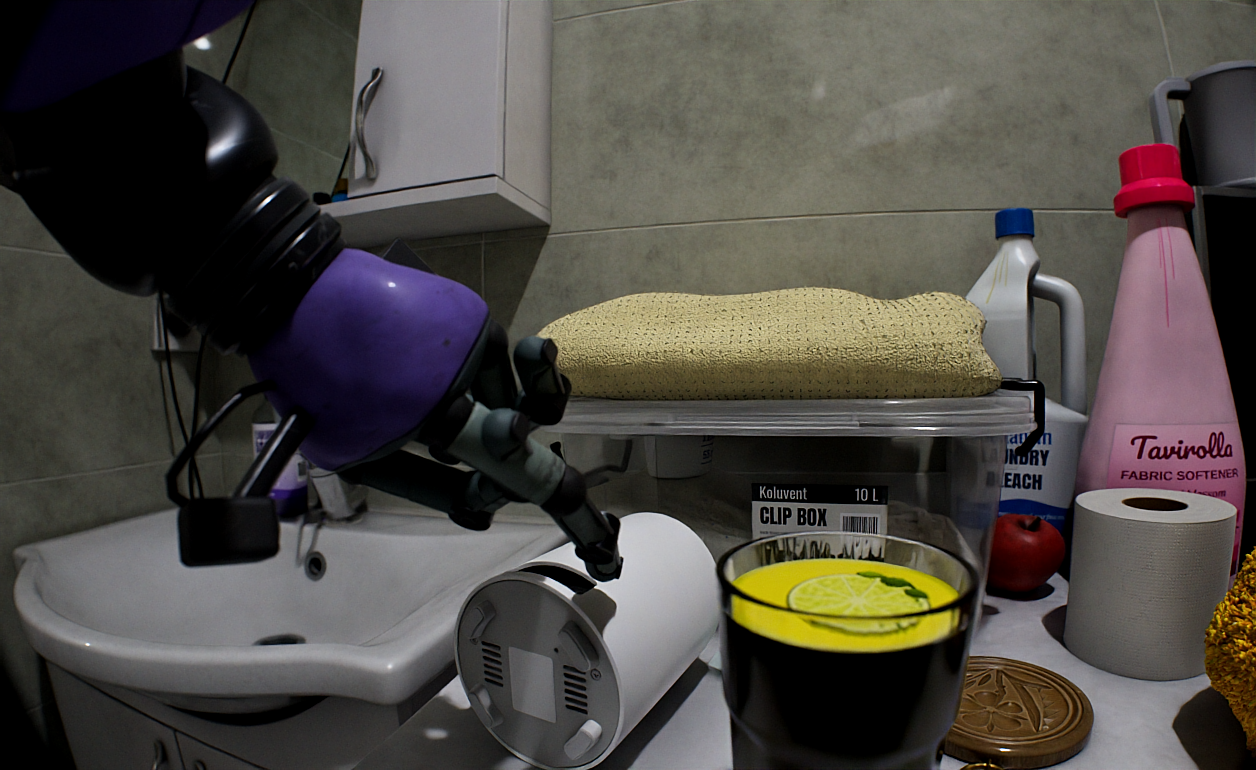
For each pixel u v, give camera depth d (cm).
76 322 63.7
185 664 35.0
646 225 71.3
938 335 34.6
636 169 71.5
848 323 36.7
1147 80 57.0
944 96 63.0
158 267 14.1
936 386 34.8
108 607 54.7
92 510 65.0
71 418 62.8
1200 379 36.8
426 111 61.1
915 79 63.7
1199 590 26.3
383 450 18.7
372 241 77.4
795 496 37.8
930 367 34.4
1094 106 58.8
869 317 36.6
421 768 24.9
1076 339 49.1
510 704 26.2
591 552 22.3
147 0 9.2
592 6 72.4
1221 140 47.6
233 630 63.2
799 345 36.4
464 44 60.0
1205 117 49.0
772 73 67.5
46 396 59.2
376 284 17.1
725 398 39.8
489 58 59.3
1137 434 38.6
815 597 18.0
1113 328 42.1
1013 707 26.6
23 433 55.7
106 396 68.4
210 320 15.6
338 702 40.2
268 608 67.7
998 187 62.0
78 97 11.4
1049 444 48.4
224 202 14.9
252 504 14.7
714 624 33.2
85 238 12.6
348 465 20.1
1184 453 36.6
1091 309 59.8
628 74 71.5
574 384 40.9
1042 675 28.9
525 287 75.0
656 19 70.5
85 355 65.2
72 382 63.1
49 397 59.6
